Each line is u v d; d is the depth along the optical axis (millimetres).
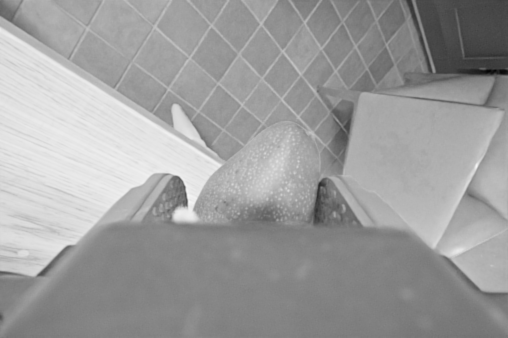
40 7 648
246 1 828
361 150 907
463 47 1047
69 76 171
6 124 171
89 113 187
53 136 185
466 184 607
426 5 1053
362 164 920
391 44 1152
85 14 689
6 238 209
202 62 870
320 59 1046
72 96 177
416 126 678
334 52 1056
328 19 972
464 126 567
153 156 223
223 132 1039
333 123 1258
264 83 1001
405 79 1306
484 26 915
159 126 214
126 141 208
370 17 1040
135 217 61
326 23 977
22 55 156
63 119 182
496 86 908
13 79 160
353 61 1118
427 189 692
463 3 889
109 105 189
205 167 251
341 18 993
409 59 1243
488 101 922
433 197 681
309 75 1064
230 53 892
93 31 714
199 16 797
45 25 668
